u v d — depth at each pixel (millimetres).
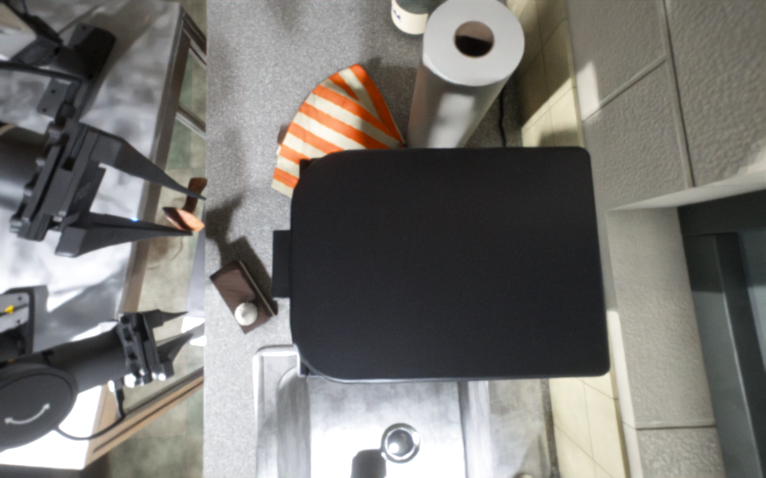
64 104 227
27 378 254
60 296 585
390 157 279
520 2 607
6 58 494
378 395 735
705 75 287
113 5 653
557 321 264
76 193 207
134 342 351
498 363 260
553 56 507
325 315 263
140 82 635
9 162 200
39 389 258
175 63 664
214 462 558
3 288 586
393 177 277
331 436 724
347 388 736
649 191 351
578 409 493
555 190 277
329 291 265
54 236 598
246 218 609
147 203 630
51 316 581
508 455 562
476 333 262
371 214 273
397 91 642
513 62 350
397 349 260
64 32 645
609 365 261
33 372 257
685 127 307
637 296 411
